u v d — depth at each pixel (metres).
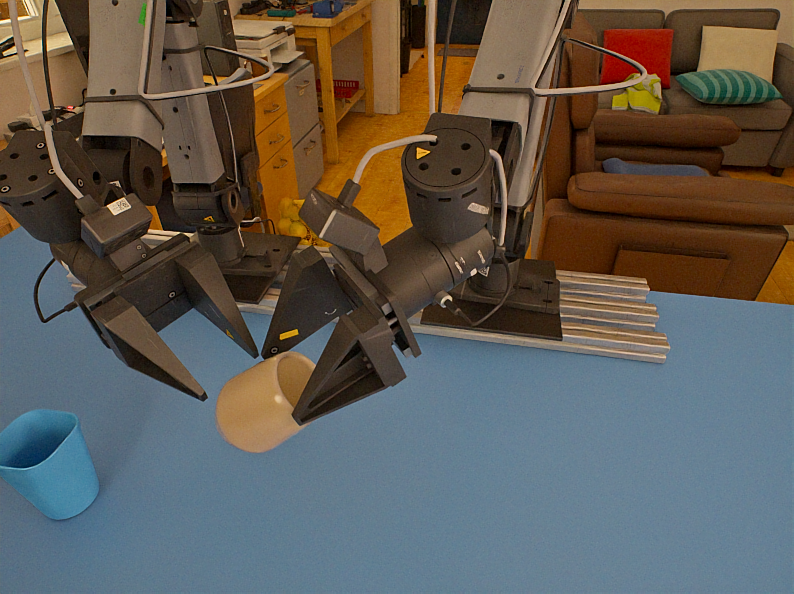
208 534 0.501
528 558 0.479
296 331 0.439
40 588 0.466
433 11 0.355
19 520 0.517
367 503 0.524
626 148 2.296
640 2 3.496
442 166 0.337
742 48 3.138
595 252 1.846
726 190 1.652
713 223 1.720
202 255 0.443
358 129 3.987
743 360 0.686
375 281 0.369
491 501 0.525
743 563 0.477
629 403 0.627
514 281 0.726
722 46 3.168
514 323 0.694
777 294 2.235
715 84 2.889
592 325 0.698
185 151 0.679
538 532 0.499
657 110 3.030
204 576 0.470
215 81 0.673
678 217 1.718
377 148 0.349
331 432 0.595
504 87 0.451
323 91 3.170
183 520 0.512
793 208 1.614
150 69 0.526
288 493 0.534
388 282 0.385
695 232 1.730
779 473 0.551
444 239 0.371
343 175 3.292
